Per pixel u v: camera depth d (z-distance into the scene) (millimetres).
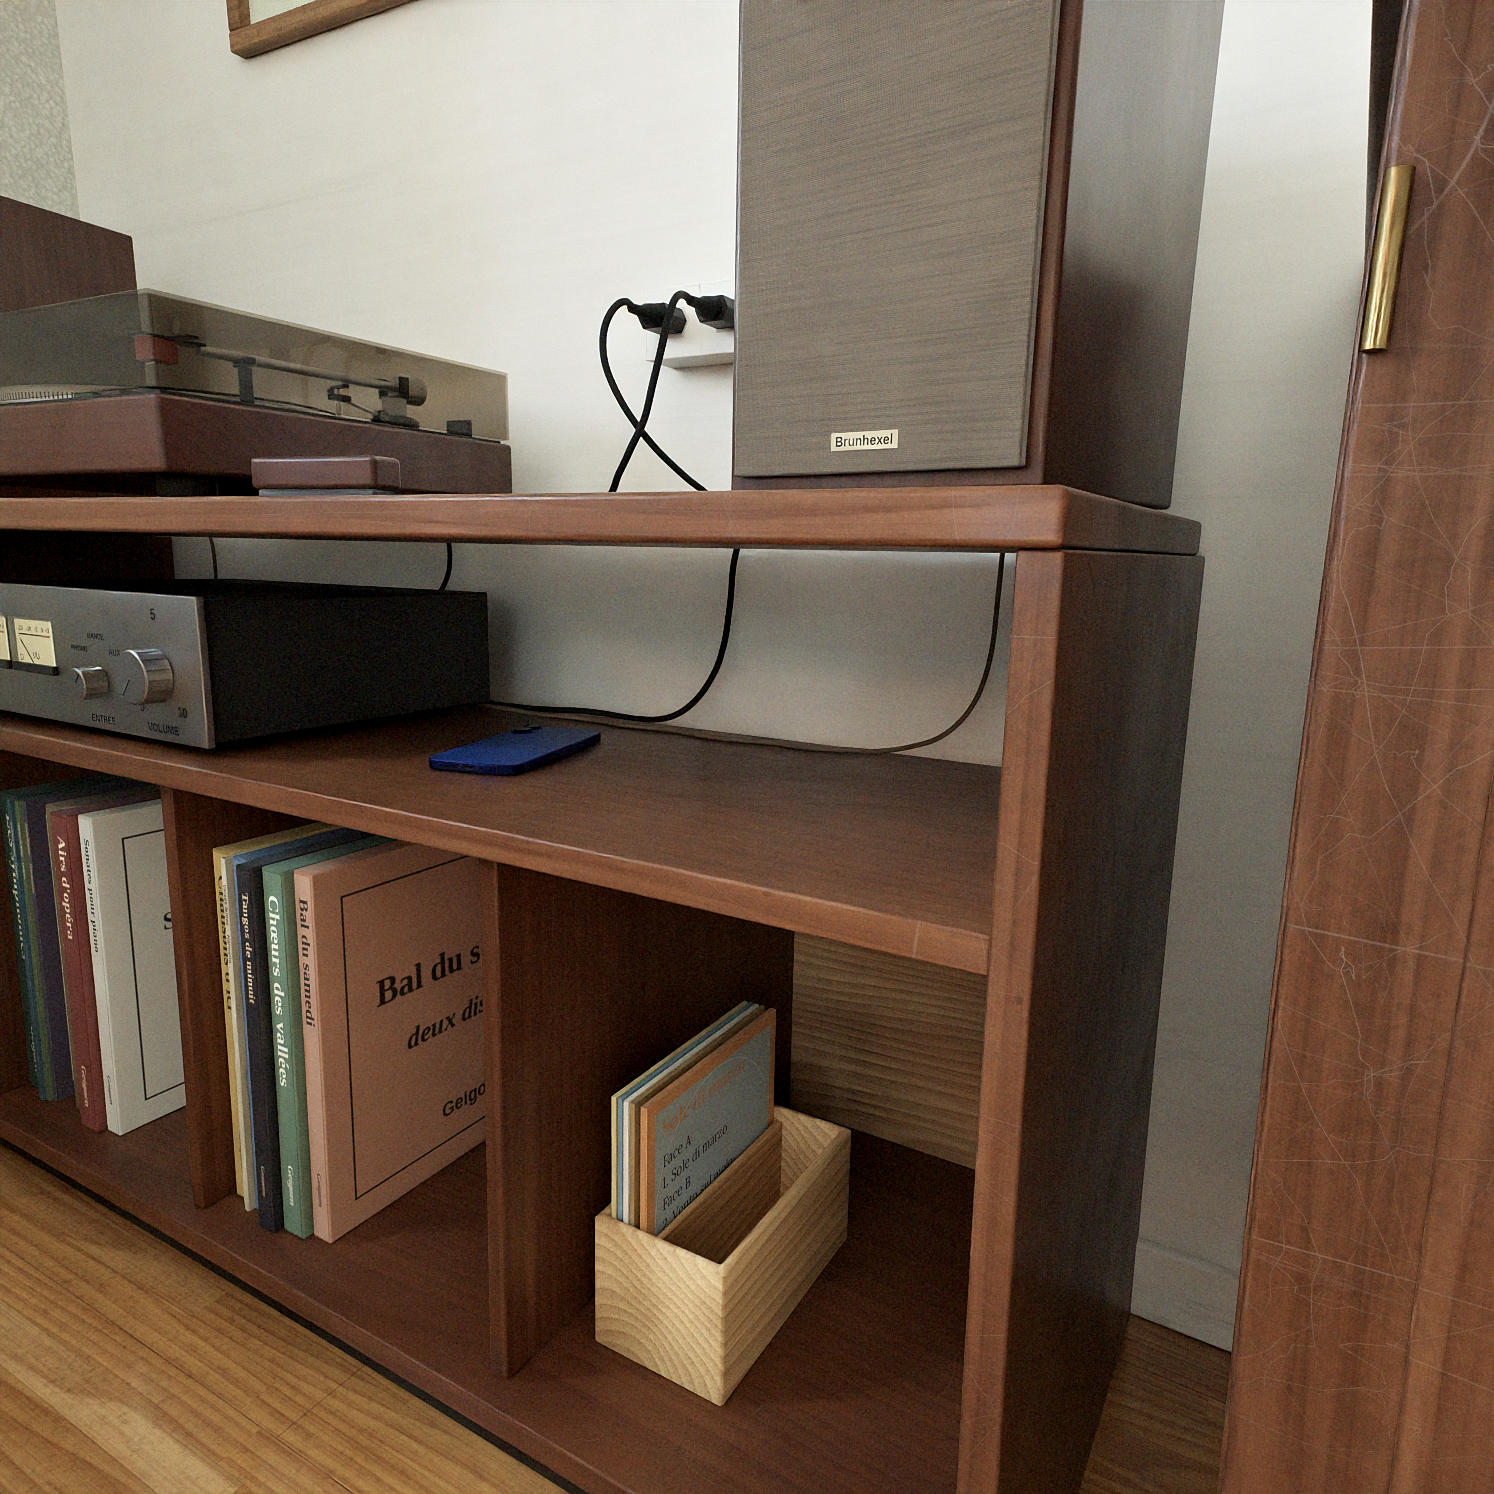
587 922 719
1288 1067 357
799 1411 681
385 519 593
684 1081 728
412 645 934
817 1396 693
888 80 493
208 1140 870
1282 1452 379
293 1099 815
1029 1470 550
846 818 644
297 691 837
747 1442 657
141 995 980
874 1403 689
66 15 1405
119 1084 973
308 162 1214
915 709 921
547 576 1121
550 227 1049
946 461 501
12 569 1303
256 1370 815
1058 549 406
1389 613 322
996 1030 449
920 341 501
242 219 1289
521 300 1082
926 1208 891
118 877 949
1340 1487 370
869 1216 879
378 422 944
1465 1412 343
